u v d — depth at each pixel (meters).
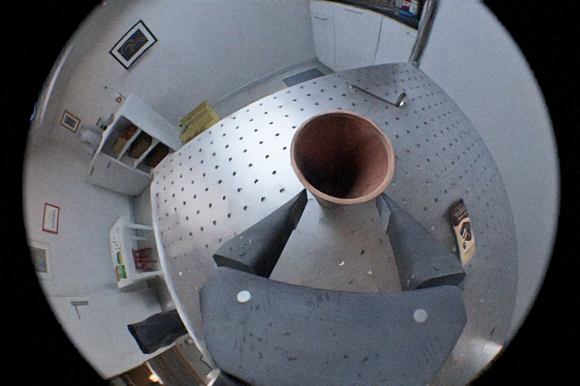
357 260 0.284
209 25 0.669
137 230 1.313
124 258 0.661
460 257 0.211
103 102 0.550
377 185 0.140
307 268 0.298
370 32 0.591
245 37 0.937
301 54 1.346
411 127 0.339
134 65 0.555
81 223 0.534
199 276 0.329
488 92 0.146
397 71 0.409
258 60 1.242
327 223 0.317
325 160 0.246
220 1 0.493
